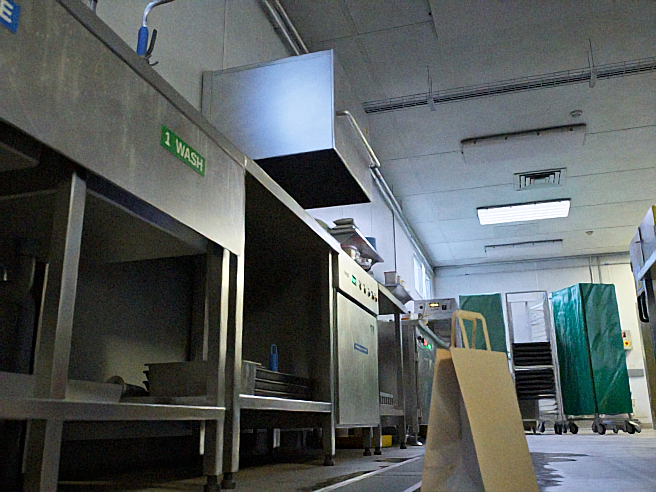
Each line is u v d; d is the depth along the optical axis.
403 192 8.062
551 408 10.659
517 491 1.285
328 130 2.893
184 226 1.558
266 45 4.171
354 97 3.362
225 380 1.676
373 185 7.191
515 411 1.398
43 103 1.024
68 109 1.082
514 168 7.343
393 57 5.082
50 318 1.056
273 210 2.146
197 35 3.197
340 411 2.565
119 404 1.183
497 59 5.130
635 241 3.792
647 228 3.435
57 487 1.711
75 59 1.113
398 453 3.365
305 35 4.780
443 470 1.294
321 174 3.699
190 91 3.068
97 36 1.178
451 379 1.351
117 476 2.060
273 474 2.056
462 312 1.397
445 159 7.067
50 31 1.056
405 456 3.056
